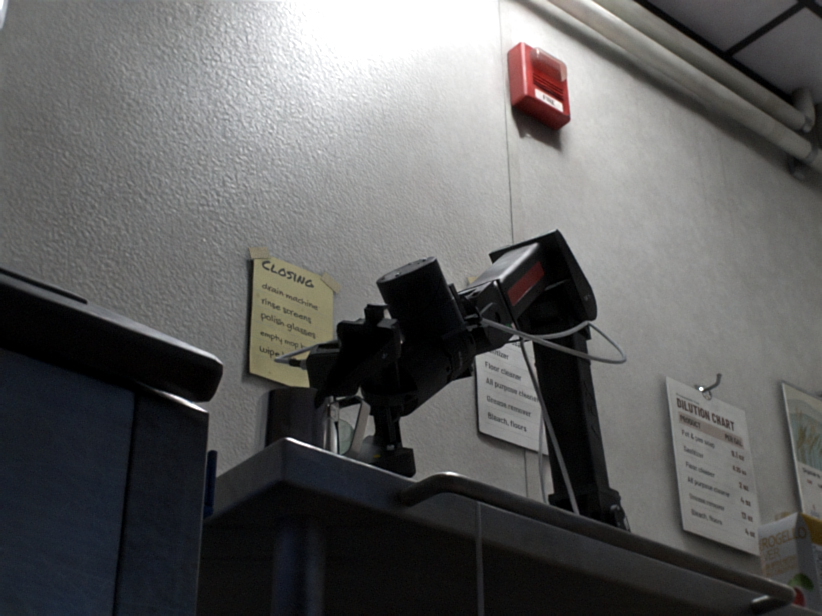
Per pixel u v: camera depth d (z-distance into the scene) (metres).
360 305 2.047
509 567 1.158
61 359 0.687
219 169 1.973
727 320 2.723
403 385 1.212
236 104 2.053
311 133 2.137
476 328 1.304
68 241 1.743
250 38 2.137
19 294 0.650
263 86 2.110
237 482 1.048
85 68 1.885
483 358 2.174
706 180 2.906
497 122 2.484
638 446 2.354
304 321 1.950
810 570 1.608
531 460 2.150
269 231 1.987
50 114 1.810
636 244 2.619
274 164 2.053
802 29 3.117
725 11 3.065
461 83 2.461
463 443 2.068
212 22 2.095
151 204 1.861
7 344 0.884
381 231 2.149
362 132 2.220
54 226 1.739
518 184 2.440
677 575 1.256
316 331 1.958
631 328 2.489
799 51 3.182
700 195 2.862
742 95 3.111
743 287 2.820
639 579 1.217
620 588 1.207
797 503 2.612
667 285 2.630
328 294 2.005
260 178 2.021
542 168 2.517
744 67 3.224
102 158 1.838
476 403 2.126
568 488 1.330
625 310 2.501
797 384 2.800
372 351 1.184
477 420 2.111
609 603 1.241
